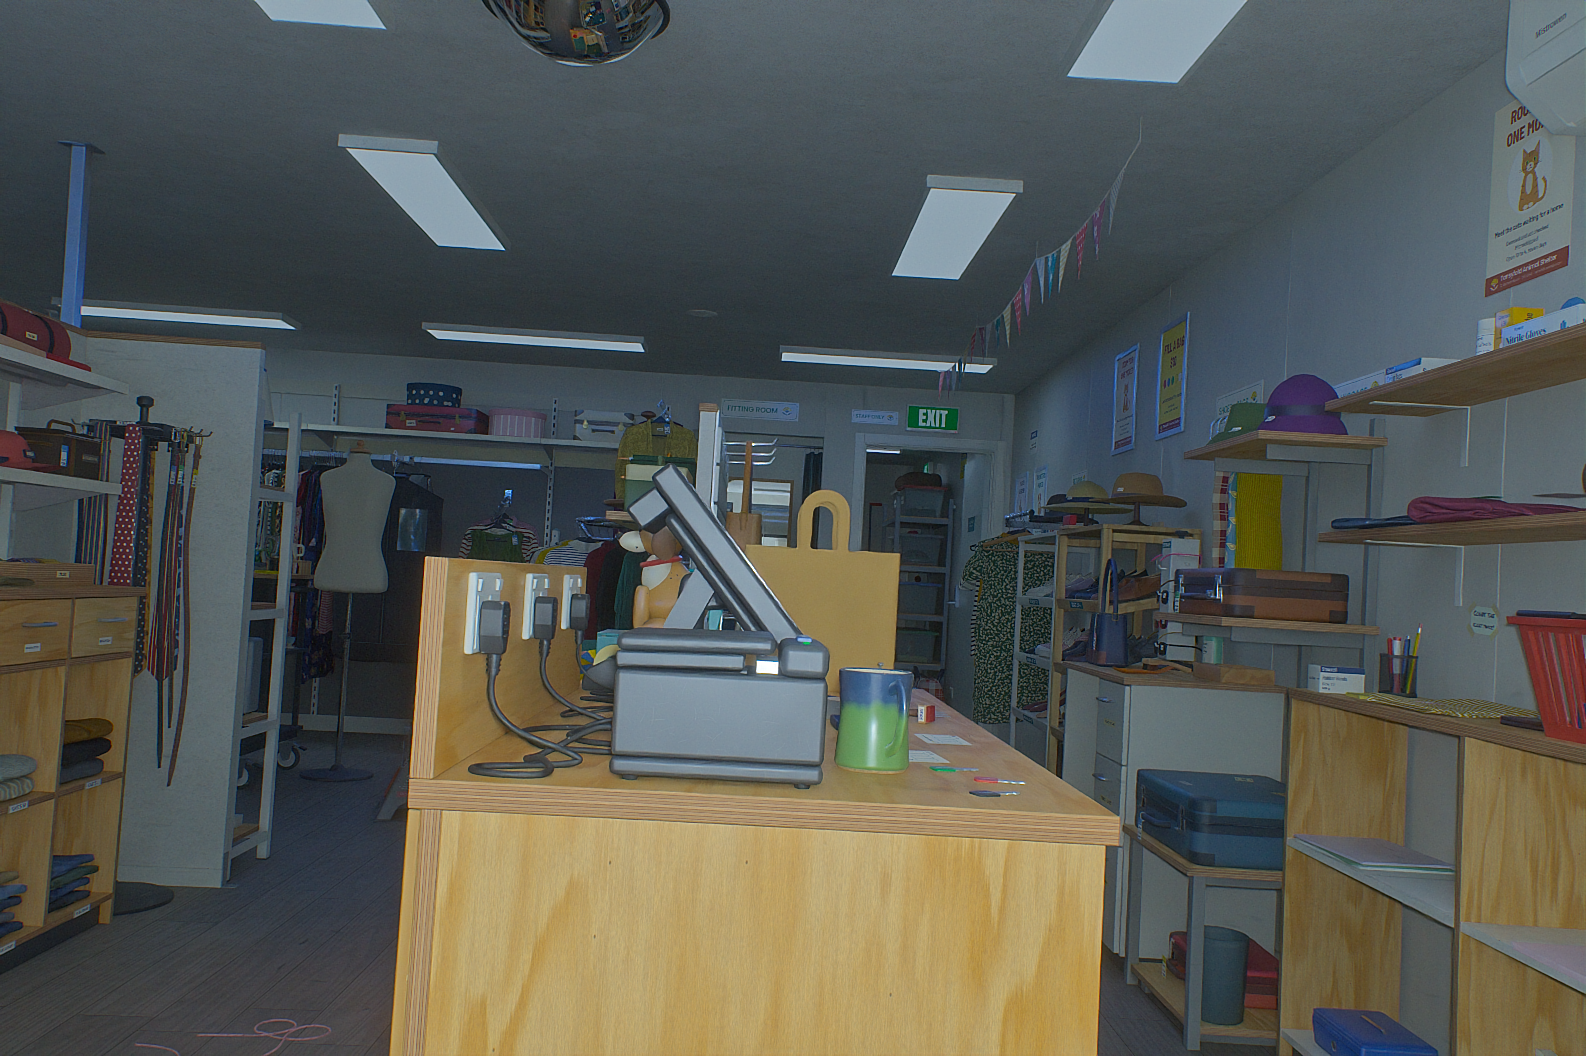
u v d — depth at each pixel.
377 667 8.258
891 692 1.298
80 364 3.750
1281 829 3.308
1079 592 5.145
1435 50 3.015
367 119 3.887
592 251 5.308
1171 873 3.879
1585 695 2.117
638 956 1.114
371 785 6.366
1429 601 3.147
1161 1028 3.428
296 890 4.319
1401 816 3.179
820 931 1.119
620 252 5.296
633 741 1.163
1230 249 4.644
